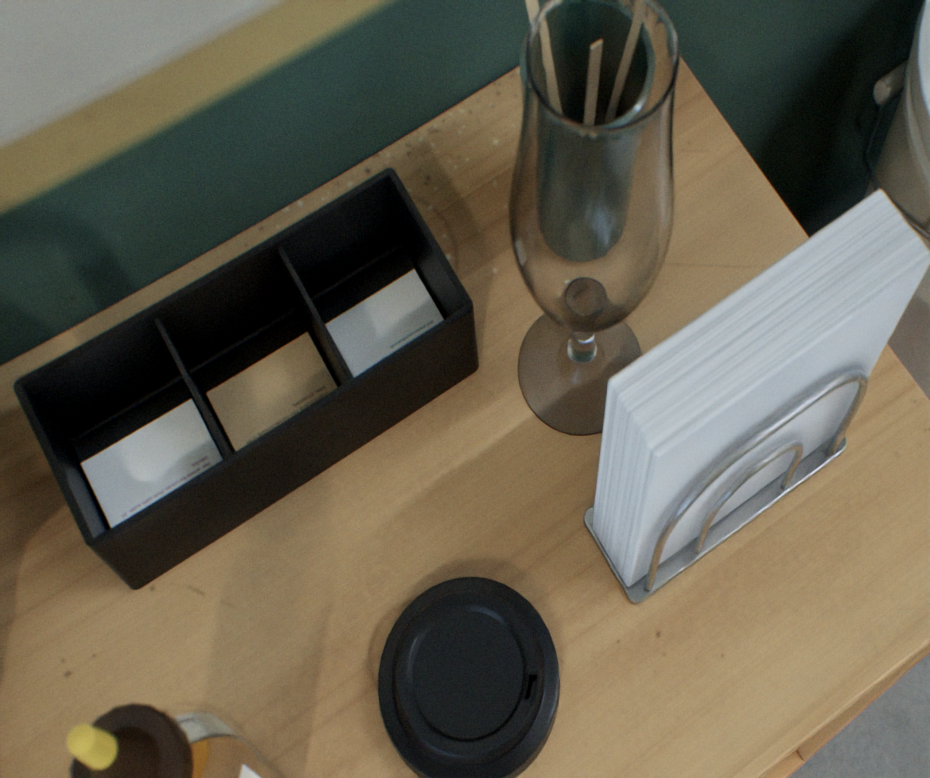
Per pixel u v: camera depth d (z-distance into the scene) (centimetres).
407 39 53.3
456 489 50.7
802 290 39.2
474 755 44.2
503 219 55.7
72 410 49.4
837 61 82.0
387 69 53.8
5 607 48.5
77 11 42.4
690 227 55.7
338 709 47.1
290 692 47.4
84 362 47.6
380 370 47.2
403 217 51.8
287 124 52.5
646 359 38.2
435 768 44.8
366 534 49.9
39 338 53.2
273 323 53.0
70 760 46.3
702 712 47.2
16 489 50.4
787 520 50.3
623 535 45.2
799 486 50.9
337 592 48.9
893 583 49.3
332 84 52.4
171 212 52.2
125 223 51.1
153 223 52.0
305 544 49.7
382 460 51.2
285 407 50.8
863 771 143.0
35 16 41.7
